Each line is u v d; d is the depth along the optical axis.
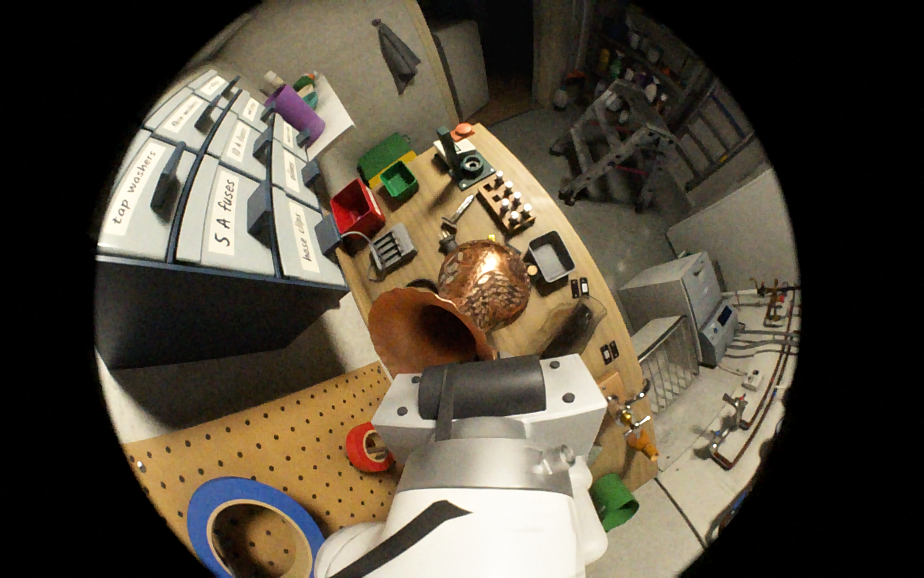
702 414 0.298
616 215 1.088
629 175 1.038
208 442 0.072
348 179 0.858
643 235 1.031
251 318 0.130
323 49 0.315
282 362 0.220
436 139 1.201
